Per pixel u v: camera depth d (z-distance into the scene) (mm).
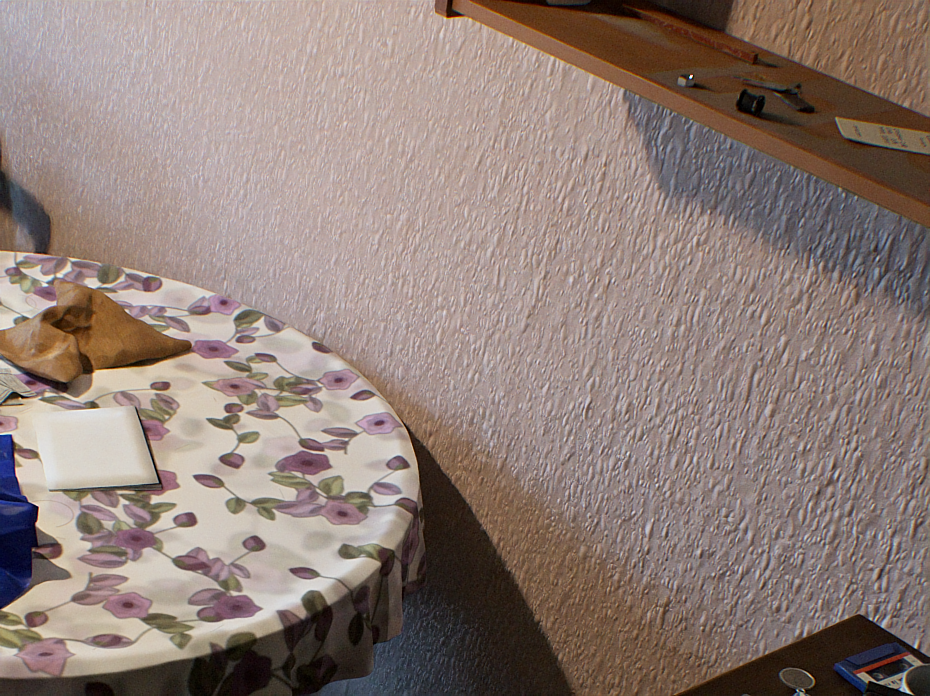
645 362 2393
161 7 2992
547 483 2594
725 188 2220
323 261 2846
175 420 2588
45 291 2880
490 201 2532
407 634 2932
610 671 2597
